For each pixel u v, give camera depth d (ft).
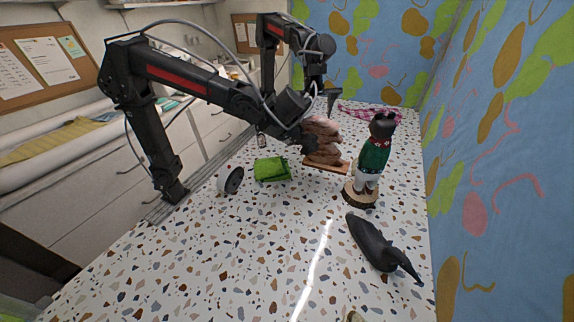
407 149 2.643
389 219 1.843
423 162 2.397
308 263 1.575
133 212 3.600
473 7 2.187
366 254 1.548
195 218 1.961
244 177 2.382
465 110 1.675
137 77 1.313
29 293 3.465
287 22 2.109
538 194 0.813
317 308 1.345
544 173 0.813
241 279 1.509
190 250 1.708
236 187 2.206
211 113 4.980
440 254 1.432
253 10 5.601
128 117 1.429
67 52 3.467
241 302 1.394
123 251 1.733
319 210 1.959
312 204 2.020
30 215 2.432
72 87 3.628
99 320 1.357
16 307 1.285
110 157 3.054
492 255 0.961
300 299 1.390
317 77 1.836
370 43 3.250
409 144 2.726
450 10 2.641
